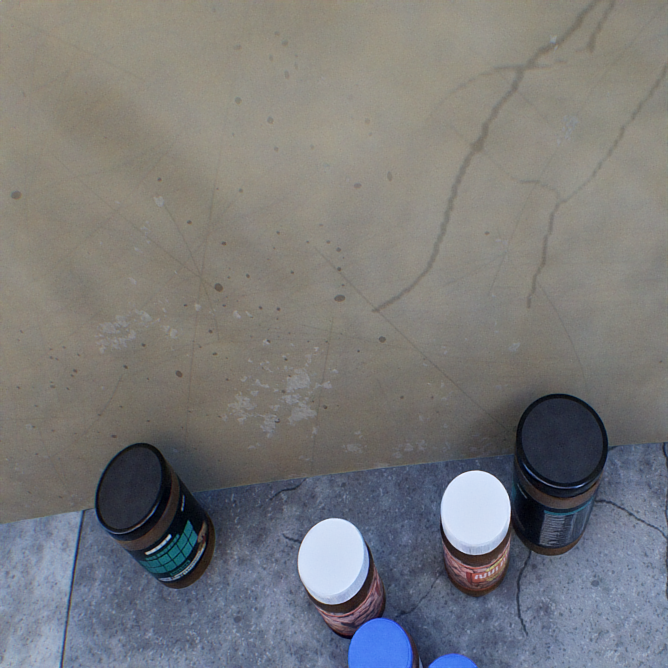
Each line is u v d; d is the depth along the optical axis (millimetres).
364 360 581
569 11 314
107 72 298
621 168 418
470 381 626
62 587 700
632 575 692
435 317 543
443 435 704
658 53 338
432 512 725
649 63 344
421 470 745
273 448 687
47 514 737
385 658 561
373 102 359
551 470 579
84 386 543
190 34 294
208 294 480
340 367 586
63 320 465
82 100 308
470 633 672
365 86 348
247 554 711
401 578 696
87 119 320
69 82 294
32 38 261
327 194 417
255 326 522
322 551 571
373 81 346
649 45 333
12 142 313
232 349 542
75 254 410
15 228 372
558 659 659
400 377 609
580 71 350
